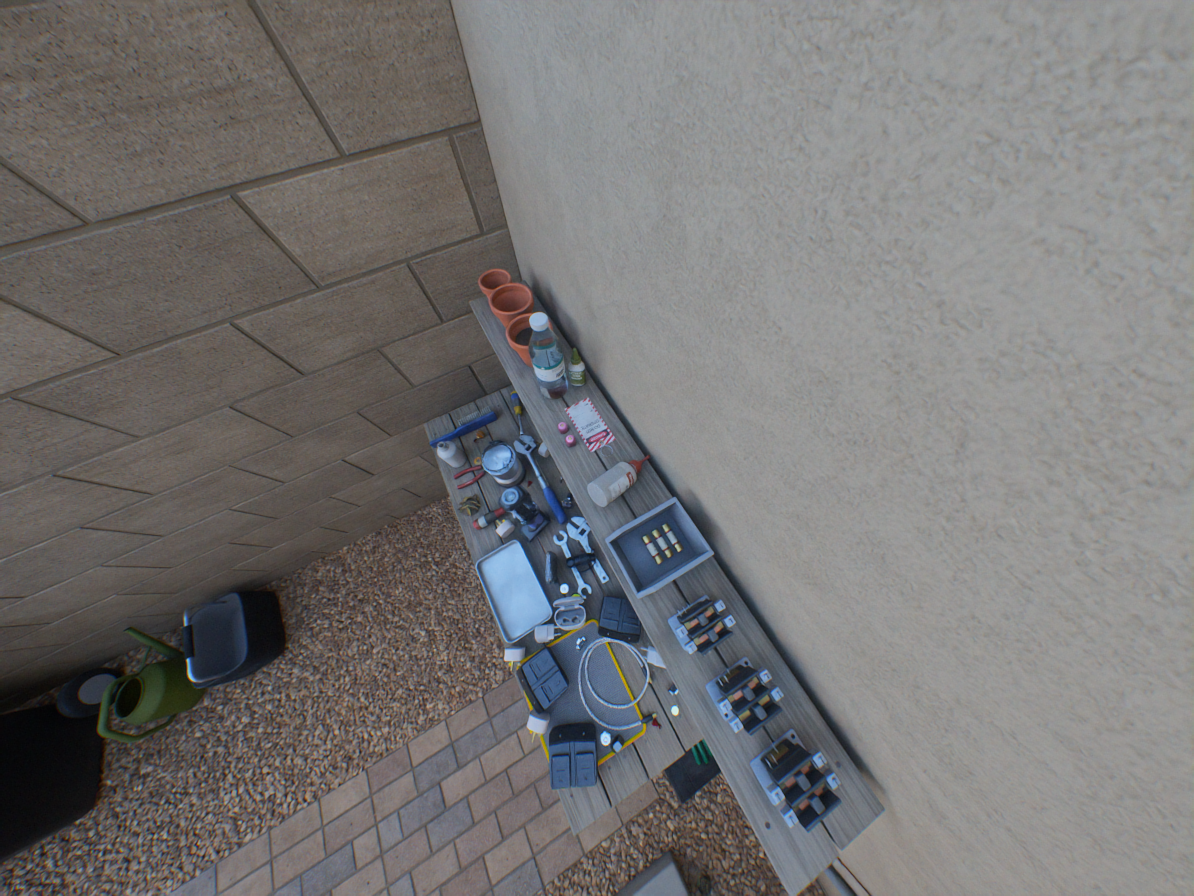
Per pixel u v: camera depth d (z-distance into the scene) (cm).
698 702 46.2
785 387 26.4
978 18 11.3
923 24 12.4
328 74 50.1
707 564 54.2
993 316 14.2
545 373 60.2
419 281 82.7
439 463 106.2
